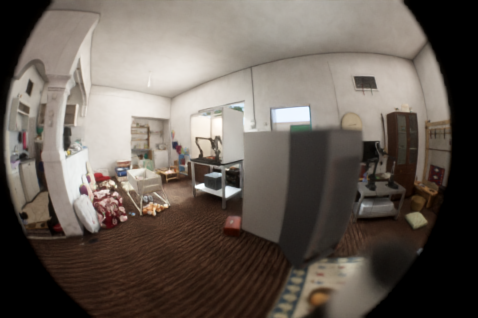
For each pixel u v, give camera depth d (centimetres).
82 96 201.7
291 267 70.8
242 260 92.0
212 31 176.0
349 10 58.4
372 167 139.7
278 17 131.7
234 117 229.3
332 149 62.5
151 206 184.3
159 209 180.7
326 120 208.8
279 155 115.4
